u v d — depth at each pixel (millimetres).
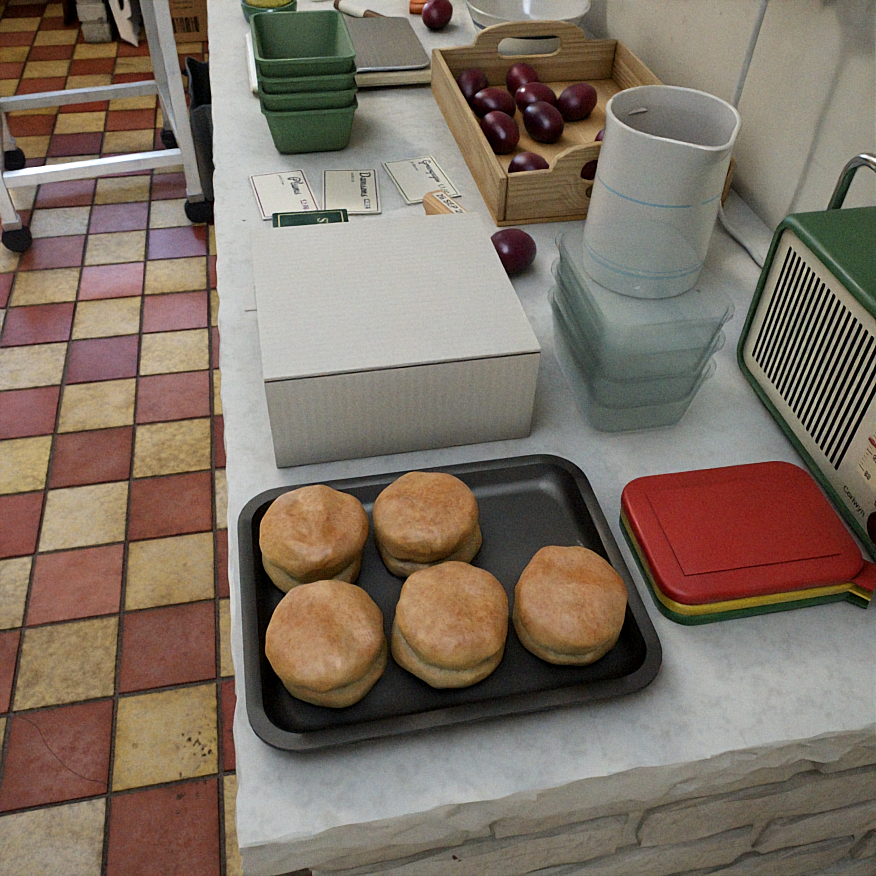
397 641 498
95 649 1395
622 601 496
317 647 465
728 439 662
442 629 474
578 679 508
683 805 586
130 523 1585
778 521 564
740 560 540
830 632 539
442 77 1035
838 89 760
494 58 1092
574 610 487
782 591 534
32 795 1224
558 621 485
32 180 2108
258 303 627
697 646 528
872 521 544
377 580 555
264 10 1246
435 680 487
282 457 619
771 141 869
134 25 3345
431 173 950
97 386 1854
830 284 582
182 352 1944
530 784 465
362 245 687
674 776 487
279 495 584
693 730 489
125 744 1282
